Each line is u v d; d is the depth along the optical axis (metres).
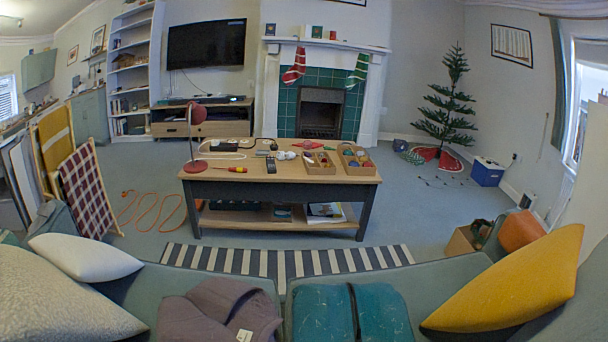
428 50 2.591
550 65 0.944
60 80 1.934
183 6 2.078
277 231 1.402
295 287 0.550
